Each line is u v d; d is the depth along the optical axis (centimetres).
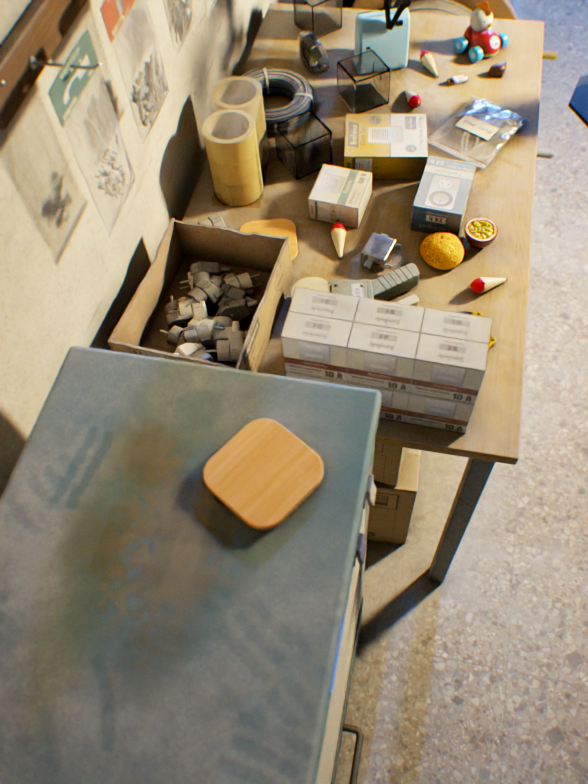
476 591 168.1
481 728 152.8
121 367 79.9
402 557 173.2
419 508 179.6
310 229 126.4
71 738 60.2
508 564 171.1
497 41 146.9
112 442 74.9
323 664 62.3
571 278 215.9
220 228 114.4
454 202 119.9
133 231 114.0
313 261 122.4
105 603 66.0
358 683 158.7
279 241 113.4
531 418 191.5
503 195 128.4
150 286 112.5
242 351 101.6
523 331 112.6
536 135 136.4
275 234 125.0
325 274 120.7
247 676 62.1
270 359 112.1
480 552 172.9
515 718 153.5
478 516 177.8
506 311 114.8
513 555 172.2
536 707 154.4
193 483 72.0
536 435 188.8
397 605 167.2
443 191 121.5
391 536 171.3
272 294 110.7
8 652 64.1
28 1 77.7
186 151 131.8
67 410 77.3
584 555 171.3
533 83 144.6
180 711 60.9
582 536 173.8
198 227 115.8
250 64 152.4
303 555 67.5
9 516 71.1
